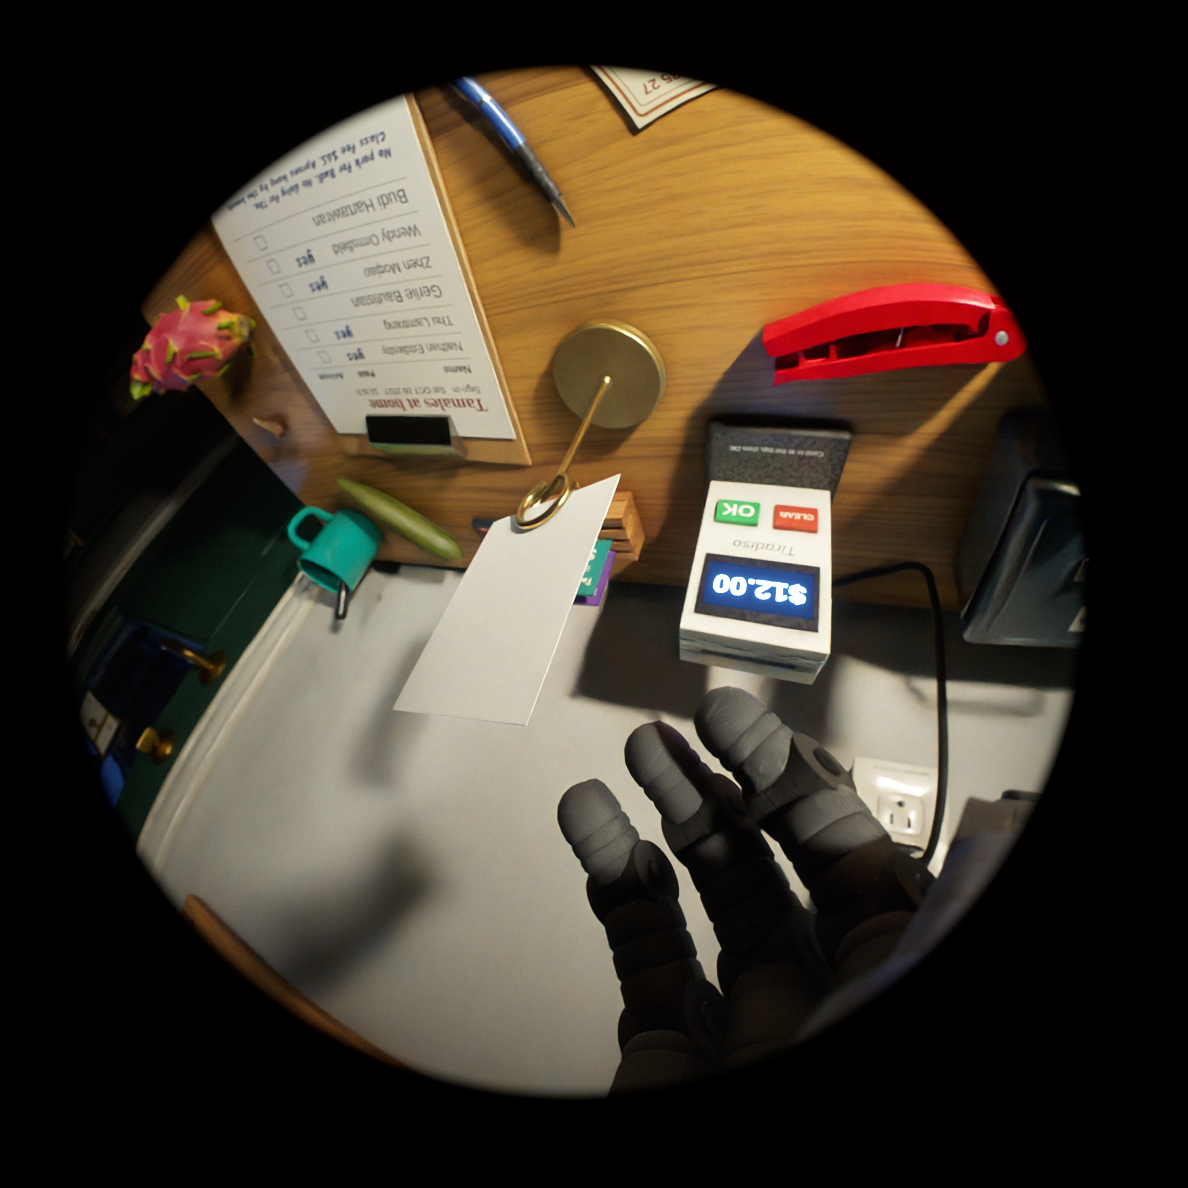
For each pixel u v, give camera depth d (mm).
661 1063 55
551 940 345
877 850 58
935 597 296
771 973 59
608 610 532
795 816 67
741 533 312
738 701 80
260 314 360
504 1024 313
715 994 70
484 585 236
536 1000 319
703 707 83
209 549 999
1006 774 308
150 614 901
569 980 323
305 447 509
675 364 295
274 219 274
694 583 295
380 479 515
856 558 381
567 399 334
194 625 806
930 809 288
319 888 424
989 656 368
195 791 542
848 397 272
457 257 273
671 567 477
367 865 427
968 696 356
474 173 230
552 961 335
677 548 449
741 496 332
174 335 325
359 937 384
